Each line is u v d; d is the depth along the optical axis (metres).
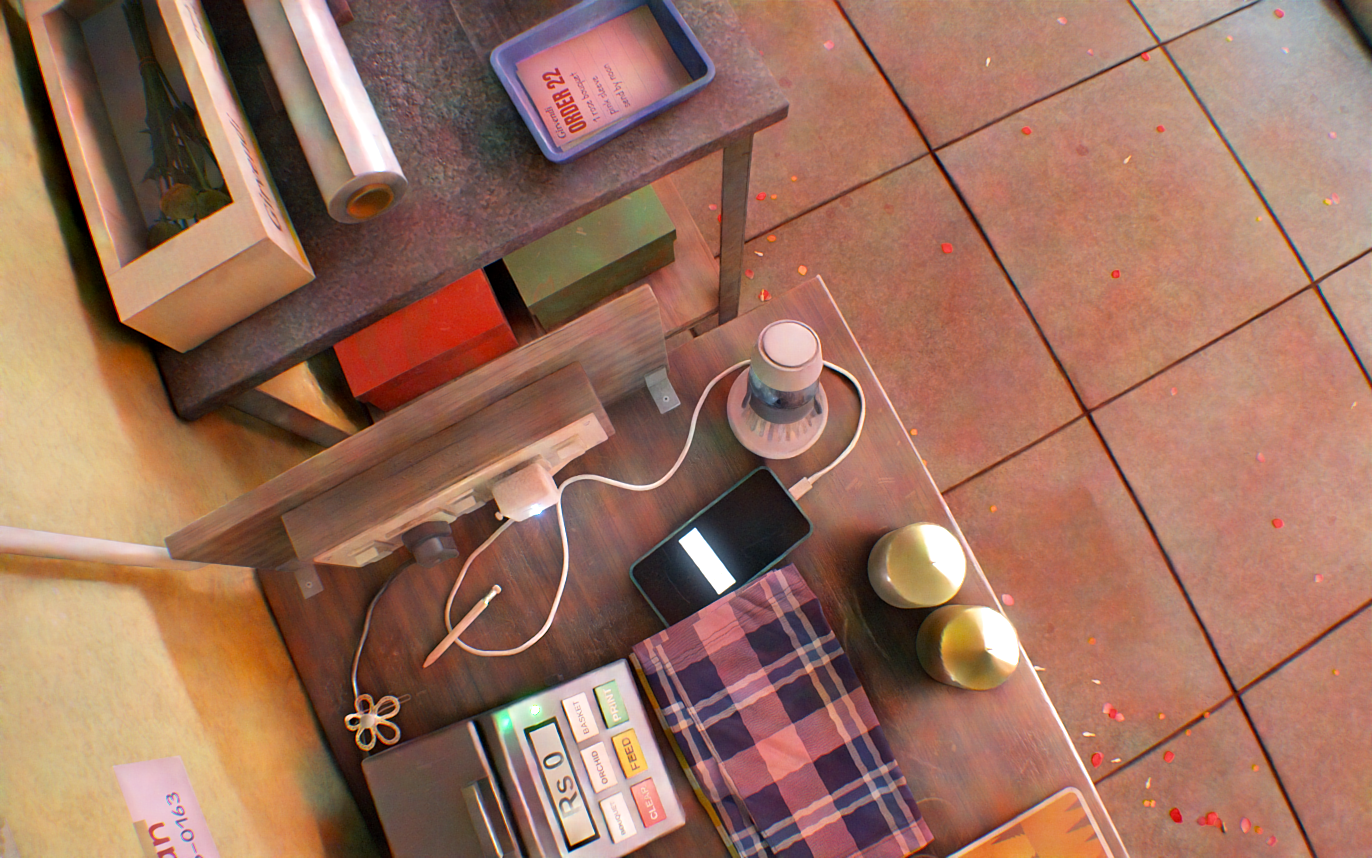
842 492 0.835
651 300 0.660
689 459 0.843
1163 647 1.542
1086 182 1.686
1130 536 1.575
